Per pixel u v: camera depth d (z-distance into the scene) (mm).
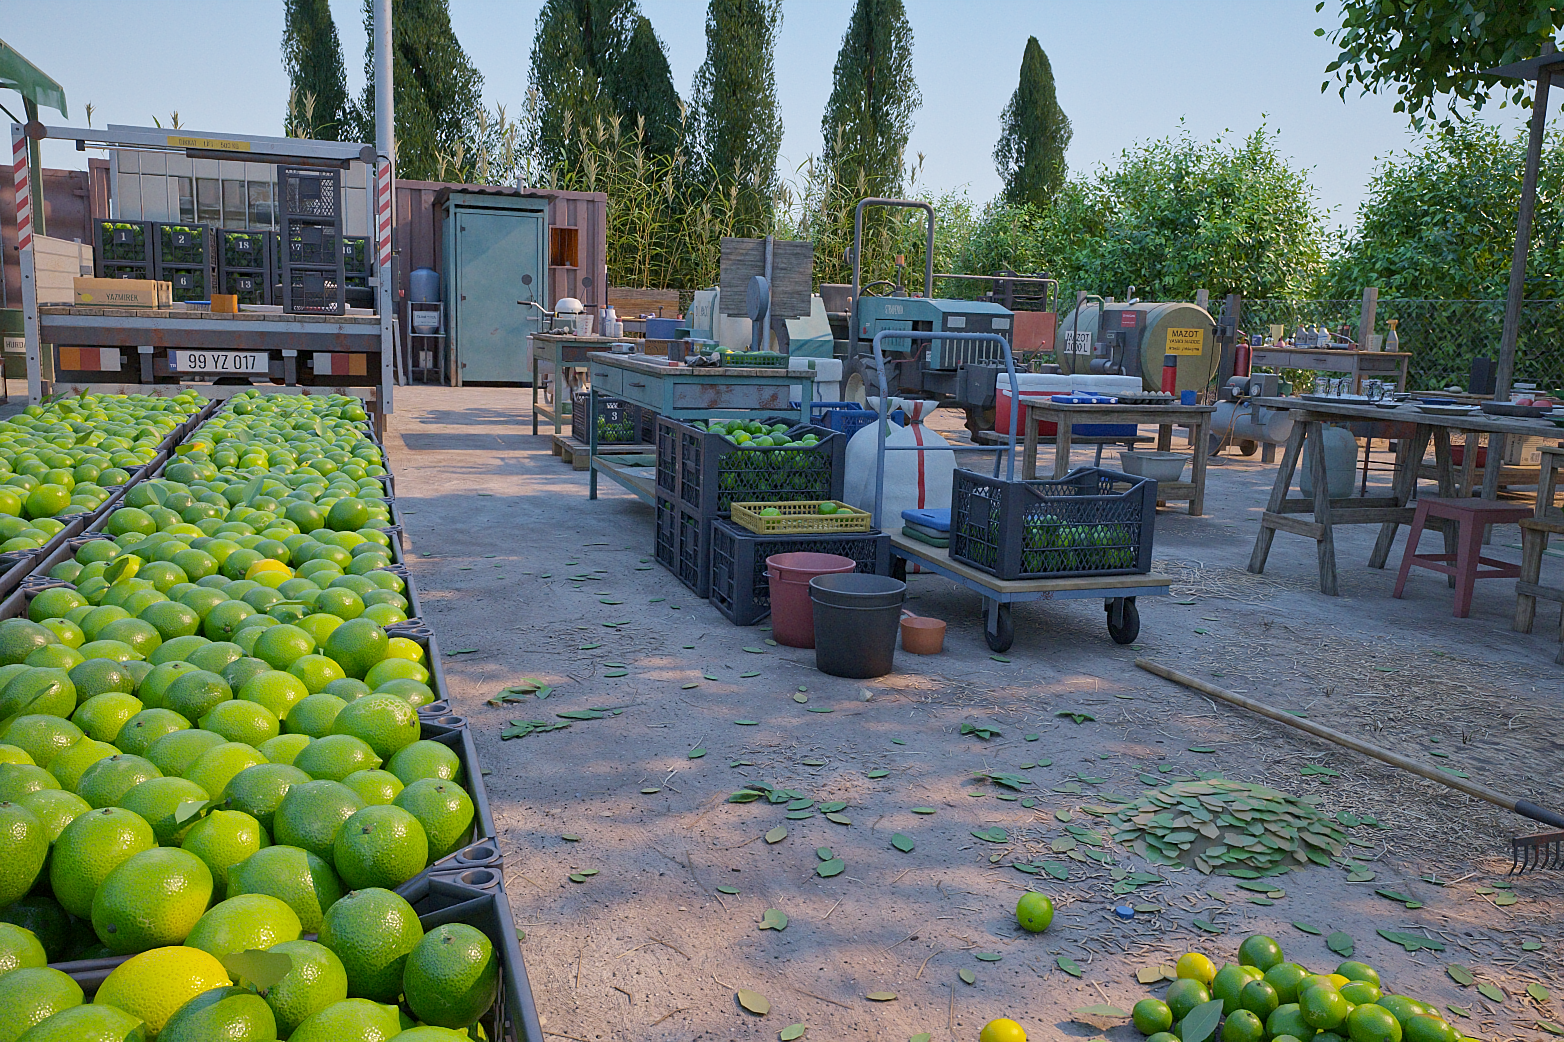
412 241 15922
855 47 23580
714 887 2222
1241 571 5290
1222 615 4485
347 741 1133
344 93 21296
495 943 886
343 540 2125
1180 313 10506
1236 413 9953
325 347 7446
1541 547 4326
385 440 9105
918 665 3692
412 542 5295
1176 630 4238
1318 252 19731
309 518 2329
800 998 1873
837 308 11532
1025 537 3784
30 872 928
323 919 853
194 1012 704
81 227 14762
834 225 21668
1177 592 4835
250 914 832
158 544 2047
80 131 6790
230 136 9856
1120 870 2345
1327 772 2911
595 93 21427
